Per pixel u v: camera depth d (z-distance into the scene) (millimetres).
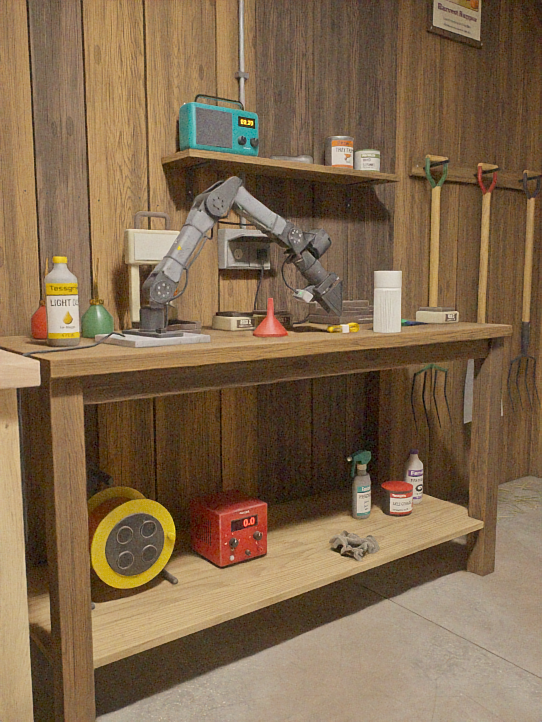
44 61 1862
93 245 2000
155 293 1643
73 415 1397
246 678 1752
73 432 1401
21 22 1819
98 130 1973
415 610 2107
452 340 2070
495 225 3147
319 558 2019
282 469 2526
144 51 2044
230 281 2299
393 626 2011
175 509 2260
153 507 1776
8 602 1376
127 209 2052
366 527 2268
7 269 1862
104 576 1711
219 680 1744
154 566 1796
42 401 1406
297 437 2554
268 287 2402
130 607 1723
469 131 2968
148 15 2027
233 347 1588
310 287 1906
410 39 2698
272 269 2404
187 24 2106
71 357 1371
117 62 1987
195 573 1919
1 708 1389
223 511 1937
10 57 1811
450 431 3106
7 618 1378
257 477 2455
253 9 2244
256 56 2274
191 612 1696
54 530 1409
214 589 1820
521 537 2694
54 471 1385
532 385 3469
